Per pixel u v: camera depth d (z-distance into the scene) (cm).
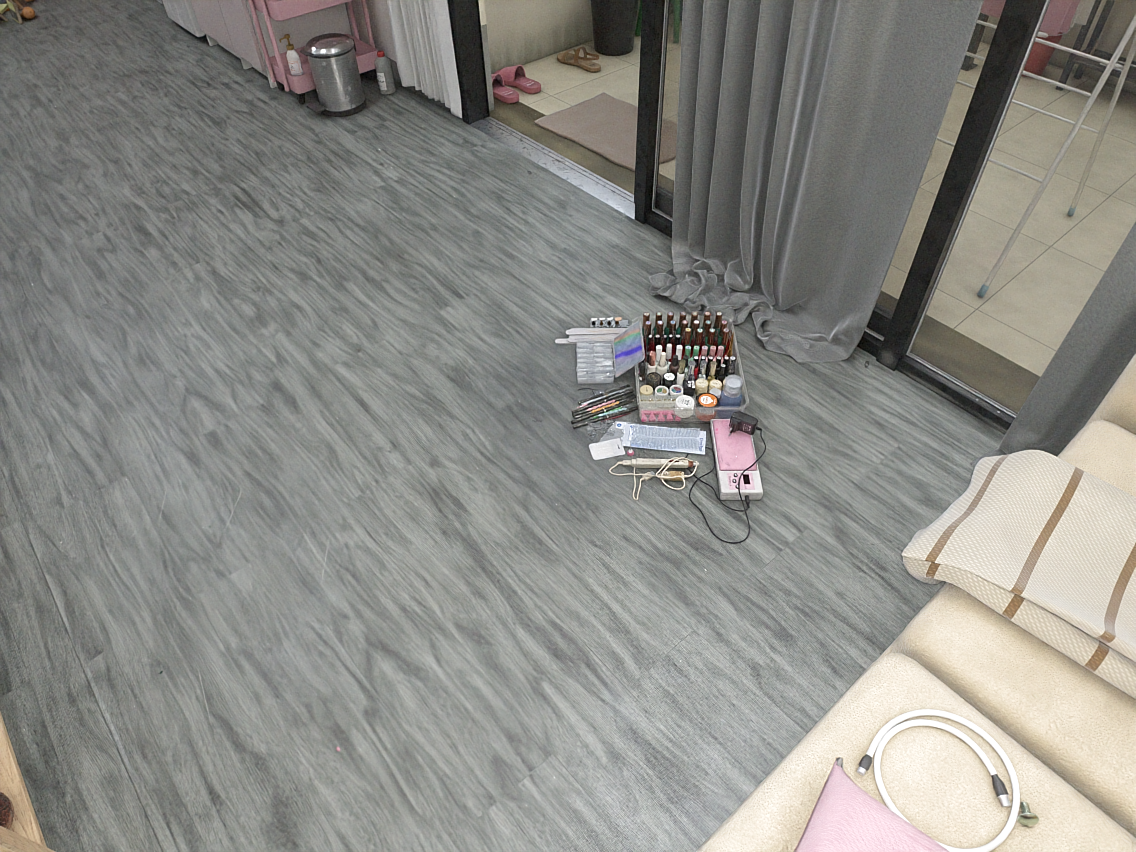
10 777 122.0
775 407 194.6
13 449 190.3
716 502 174.4
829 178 184.1
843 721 97.3
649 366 199.5
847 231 192.9
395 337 216.6
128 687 146.3
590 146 289.4
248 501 177.4
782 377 202.0
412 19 289.1
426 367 207.7
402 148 294.2
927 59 150.9
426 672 147.8
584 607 156.8
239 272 240.4
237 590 161.0
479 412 195.6
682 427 190.5
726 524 170.2
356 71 308.3
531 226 254.1
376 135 302.4
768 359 207.0
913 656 106.6
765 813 89.8
